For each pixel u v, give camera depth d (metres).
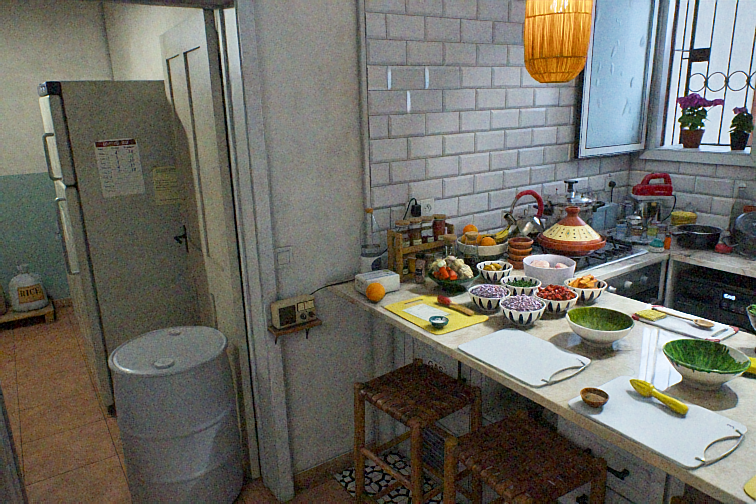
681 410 1.297
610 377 1.506
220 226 2.313
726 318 2.533
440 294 2.077
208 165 2.377
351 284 2.335
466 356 1.655
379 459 2.033
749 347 1.657
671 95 4.014
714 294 2.554
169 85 2.743
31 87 4.446
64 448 2.860
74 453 2.815
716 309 2.564
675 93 4.037
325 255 2.335
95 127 2.798
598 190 3.267
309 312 2.207
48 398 3.362
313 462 2.530
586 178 3.175
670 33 3.082
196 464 2.210
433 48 2.383
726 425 1.261
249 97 1.964
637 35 3.024
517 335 1.769
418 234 2.362
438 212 2.594
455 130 2.548
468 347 1.694
